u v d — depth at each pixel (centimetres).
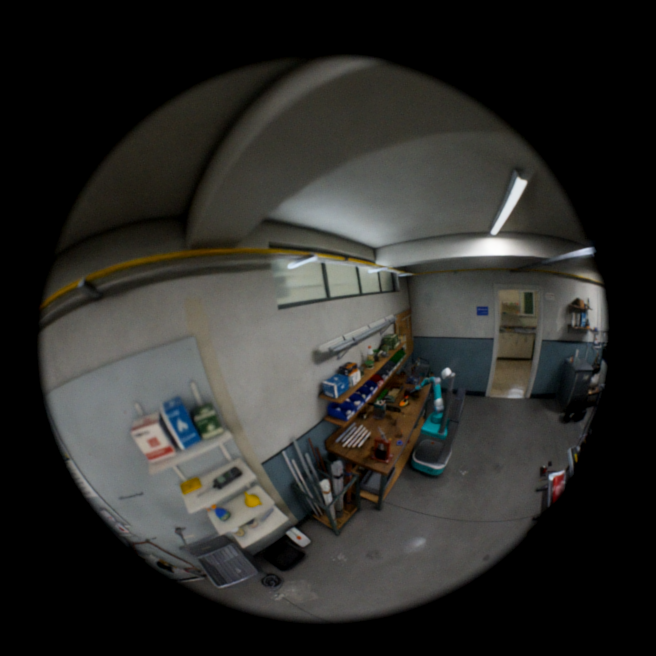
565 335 92.6
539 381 150.1
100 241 23.4
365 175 58.8
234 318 86.3
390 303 243.3
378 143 19.9
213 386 77.4
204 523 52.4
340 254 165.4
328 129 16.3
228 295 83.0
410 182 61.0
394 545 75.0
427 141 28.0
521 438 113.5
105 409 30.2
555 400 105.5
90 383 25.2
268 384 102.6
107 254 29.5
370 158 45.6
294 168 28.1
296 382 119.0
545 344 137.4
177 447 49.4
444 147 27.8
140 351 49.8
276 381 106.9
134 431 33.8
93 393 25.8
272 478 100.6
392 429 149.7
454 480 125.5
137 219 36.3
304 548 86.9
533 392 161.0
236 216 44.0
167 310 59.7
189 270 65.9
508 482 71.8
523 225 60.7
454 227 116.3
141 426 37.8
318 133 17.4
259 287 96.5
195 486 53.8
